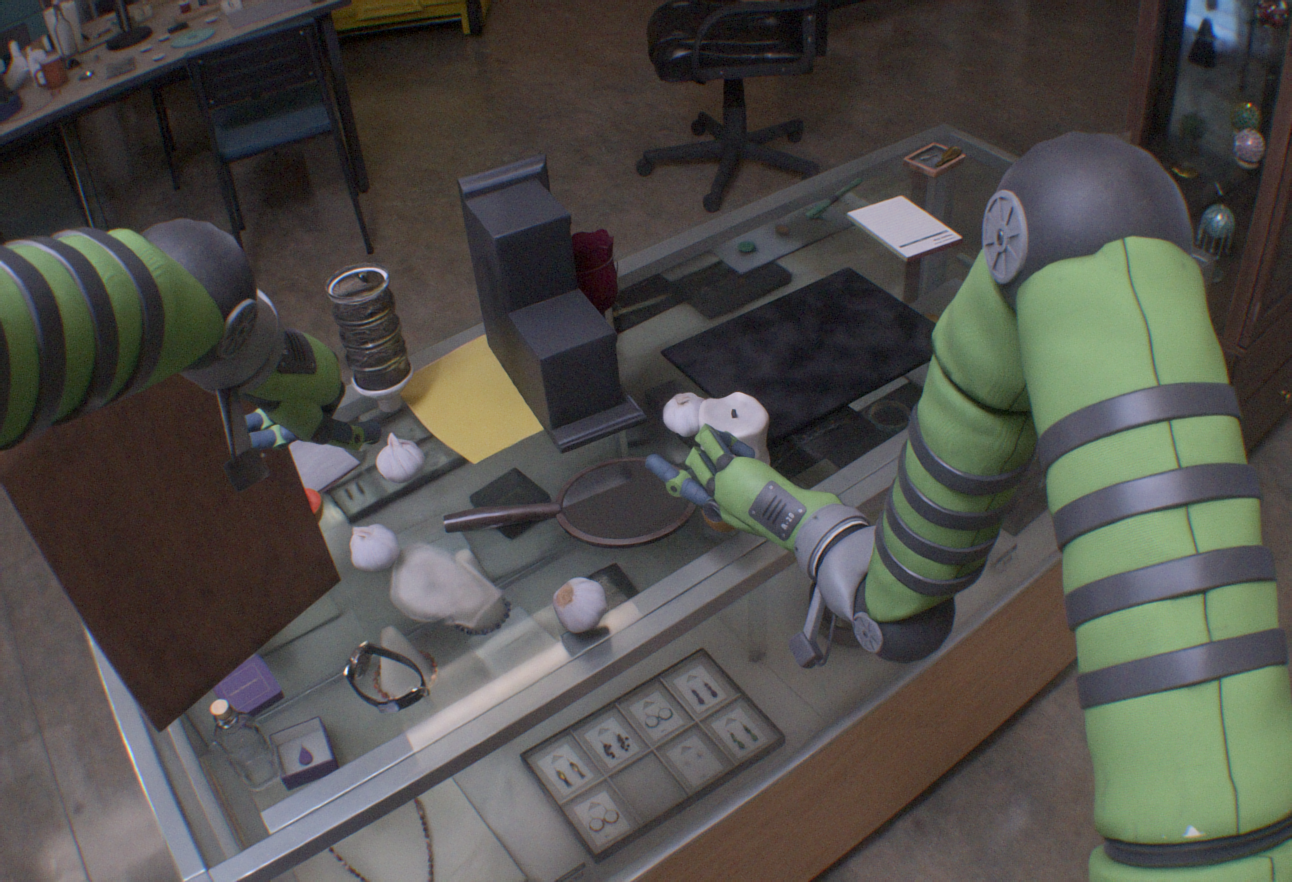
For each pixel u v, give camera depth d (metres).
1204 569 0.382
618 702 1.426
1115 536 0.408
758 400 1.184
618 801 1.317
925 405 0.618
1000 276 0.483
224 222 3.673
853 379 1.200
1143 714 0.385
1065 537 0.435
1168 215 0.438
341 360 2.952
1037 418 0.459
